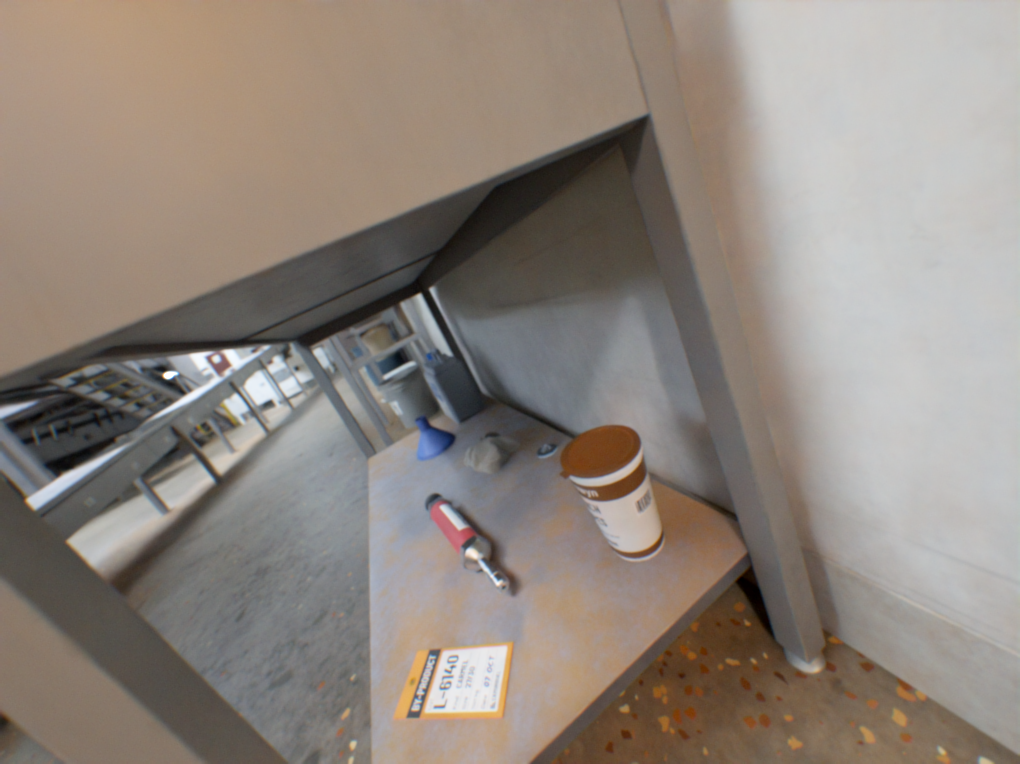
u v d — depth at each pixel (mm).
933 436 280
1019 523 261
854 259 268
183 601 1473
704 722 467
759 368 381
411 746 411
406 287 1427
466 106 223
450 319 1541
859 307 280
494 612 523
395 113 209
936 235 227
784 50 244
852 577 411
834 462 361
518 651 455
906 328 262
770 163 283
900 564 354
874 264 259
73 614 190
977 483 271
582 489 466
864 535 372
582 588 495
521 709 395
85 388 6543
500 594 548
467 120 225
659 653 403
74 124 162
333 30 194
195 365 9807
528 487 767
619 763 467
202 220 182
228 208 186
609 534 490
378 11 200
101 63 163
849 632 457
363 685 742
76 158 163
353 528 1386
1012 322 218
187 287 183
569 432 973
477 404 1333
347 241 214
